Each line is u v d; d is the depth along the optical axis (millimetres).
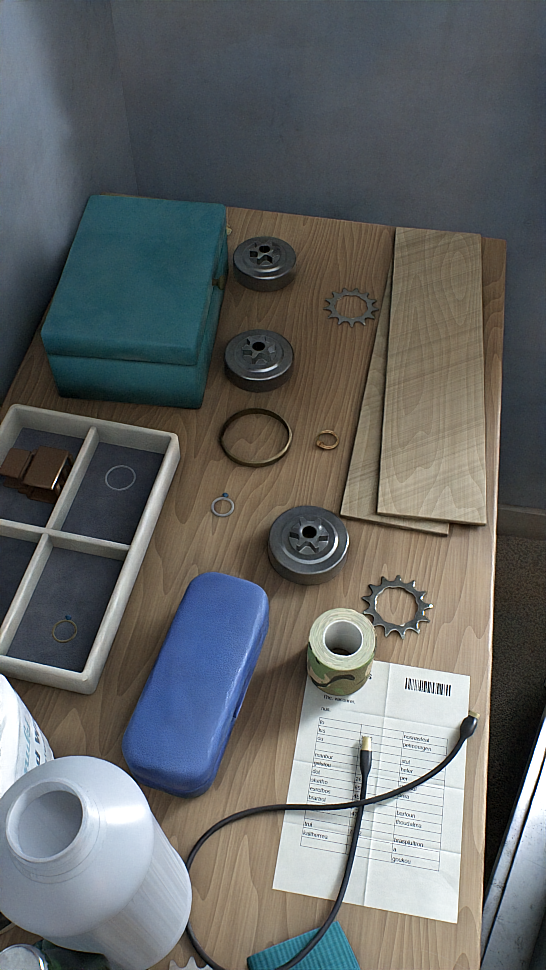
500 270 952
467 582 731
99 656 665
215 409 836
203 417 830
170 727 608
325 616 656
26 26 809
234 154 1150
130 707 667
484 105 1036
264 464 793
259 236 980
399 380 846
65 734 654
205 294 803
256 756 646
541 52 973
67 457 764
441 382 845
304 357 876
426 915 586
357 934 579
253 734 656
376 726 660
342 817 621
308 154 1131
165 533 756
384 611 715
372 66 1020
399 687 678
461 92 1027
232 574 733
